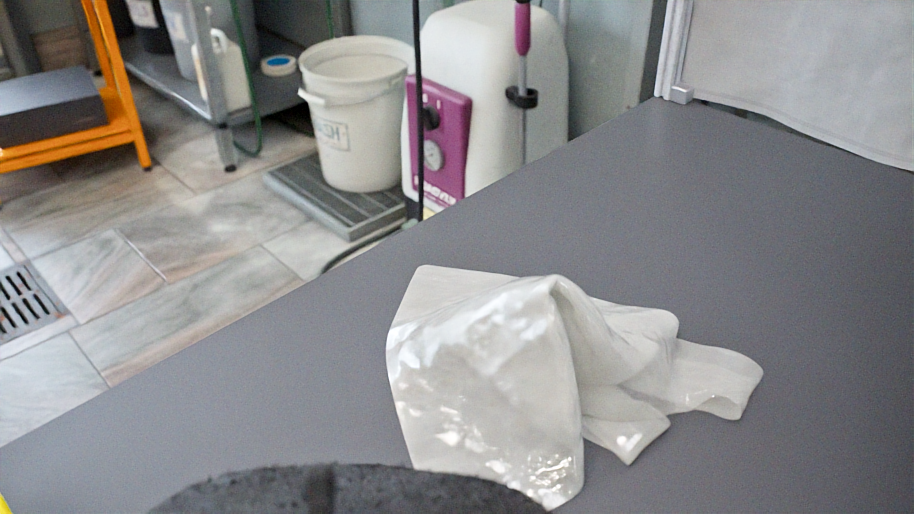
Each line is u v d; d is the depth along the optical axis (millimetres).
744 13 804
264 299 1830
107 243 2030
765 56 812
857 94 746
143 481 458
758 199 702
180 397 513
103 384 1610
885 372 522
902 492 444
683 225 670
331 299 594
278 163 2367
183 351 549
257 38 2766
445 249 646
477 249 645
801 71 785
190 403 508
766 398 504
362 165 2087
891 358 533
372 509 307
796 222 671
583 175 742
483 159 1595
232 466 466
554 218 682
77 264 1956
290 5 2629
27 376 1632
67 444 482
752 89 839
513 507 350
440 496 332
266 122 2598
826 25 745
